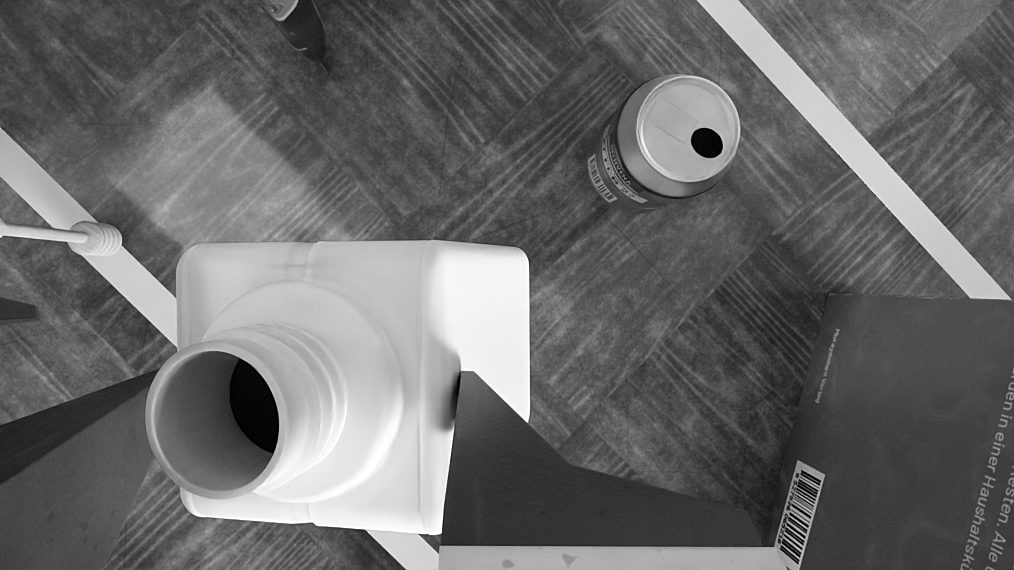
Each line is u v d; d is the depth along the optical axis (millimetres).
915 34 475
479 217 447
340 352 122
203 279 134
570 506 82
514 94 450
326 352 118
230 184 433
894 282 473
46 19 424
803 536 418
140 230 428
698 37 461
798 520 428
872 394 392
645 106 344
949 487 318
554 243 452
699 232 461
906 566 330
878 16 472
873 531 359
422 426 126
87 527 102
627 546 77
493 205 448
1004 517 285
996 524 288
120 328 427
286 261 131
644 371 457
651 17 458
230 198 433
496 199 448
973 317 333
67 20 425
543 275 451
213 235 432
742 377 463
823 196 468
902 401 366
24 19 423
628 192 385
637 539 78
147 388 120
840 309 449
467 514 80
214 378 121
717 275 462
